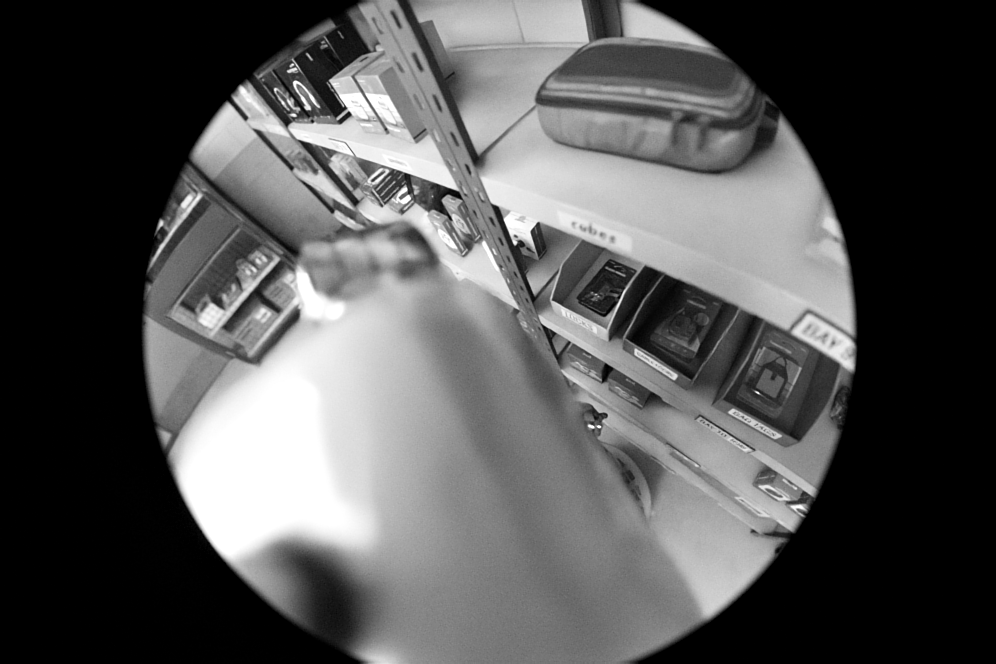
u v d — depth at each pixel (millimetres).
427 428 72
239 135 1962
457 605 52
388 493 64
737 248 265
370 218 1263
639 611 60
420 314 99
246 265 2136
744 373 558
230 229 1873
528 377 106
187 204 1667
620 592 61
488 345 102
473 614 51
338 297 165
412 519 61
